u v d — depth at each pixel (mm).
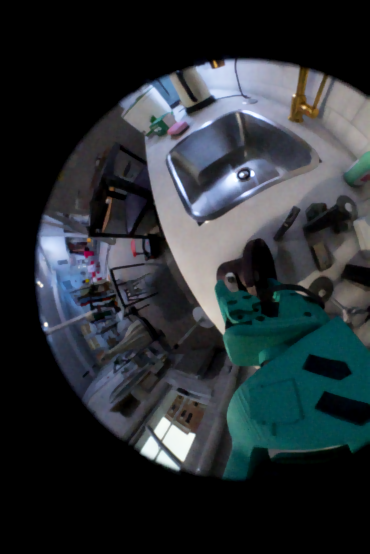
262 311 60
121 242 1593
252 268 98
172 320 1540
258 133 175
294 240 173
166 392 730
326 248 164
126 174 561
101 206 188
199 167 306
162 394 668
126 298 1171
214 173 323
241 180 314
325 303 182
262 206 171
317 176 137
